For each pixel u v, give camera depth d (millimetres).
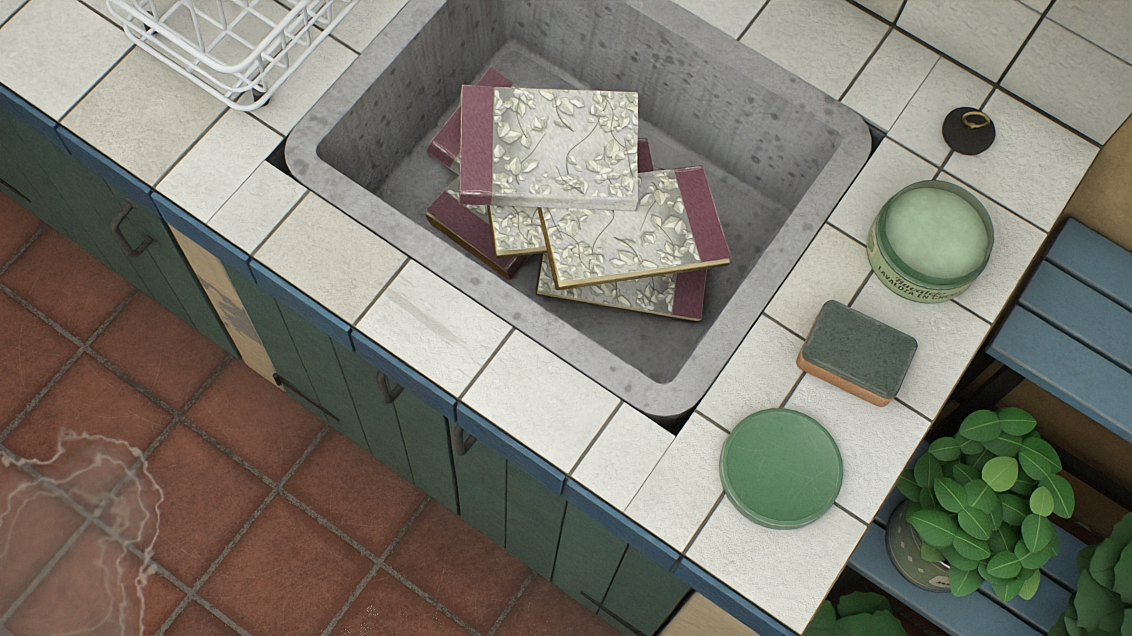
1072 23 1121
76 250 2124
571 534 1510
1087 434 1676
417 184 1363
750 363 1127
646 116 1392
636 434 1098
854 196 1193
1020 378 1309
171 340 2072
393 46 1230
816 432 1091
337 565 1949
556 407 1104
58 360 2052
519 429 1096
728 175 1379
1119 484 1730
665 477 1085
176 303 1897
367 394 1580
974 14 1184
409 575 1948
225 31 1204
